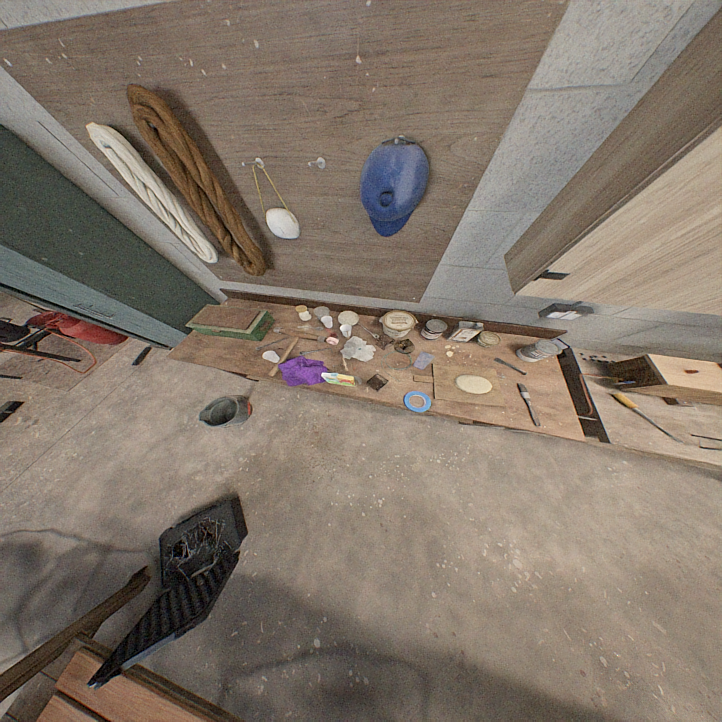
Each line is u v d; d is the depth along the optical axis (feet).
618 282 1.465
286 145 1.639
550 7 0.930
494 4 0.949
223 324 3.421
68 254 2.597
